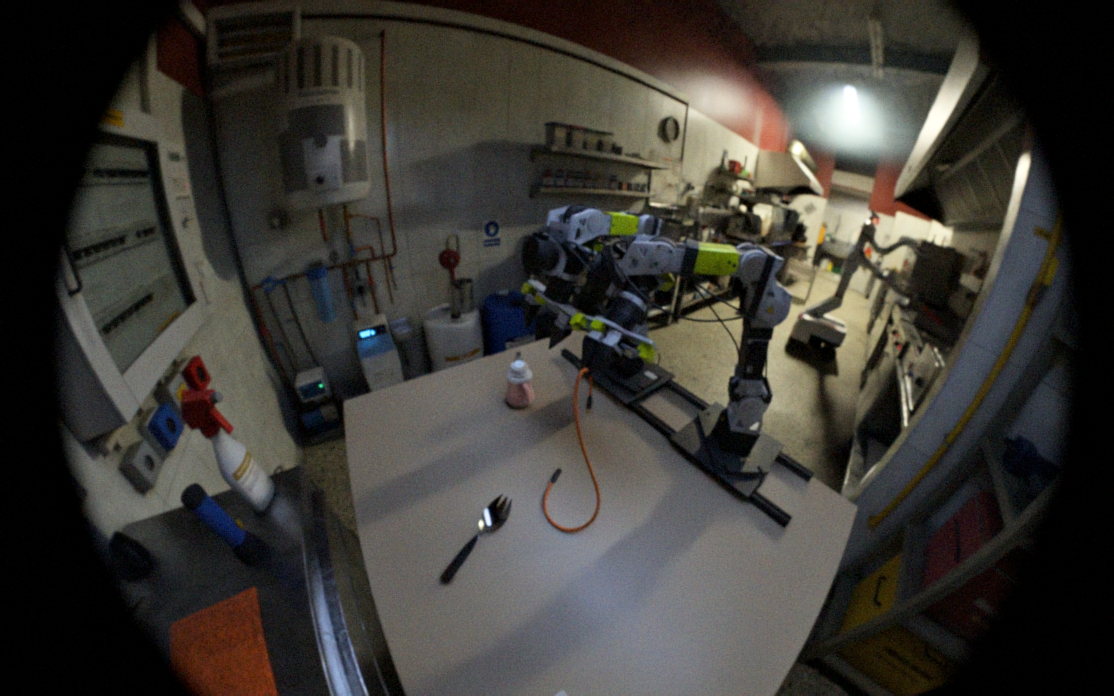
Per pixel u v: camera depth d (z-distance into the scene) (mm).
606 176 2508
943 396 533
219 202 920
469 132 1669
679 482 540
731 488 520
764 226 3625
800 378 2367
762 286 405
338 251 1491
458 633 295
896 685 336
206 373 624
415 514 450
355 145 1055
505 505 476
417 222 1734
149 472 295
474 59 1442
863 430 1480
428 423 648
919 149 1129
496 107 1687
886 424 1353
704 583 364
